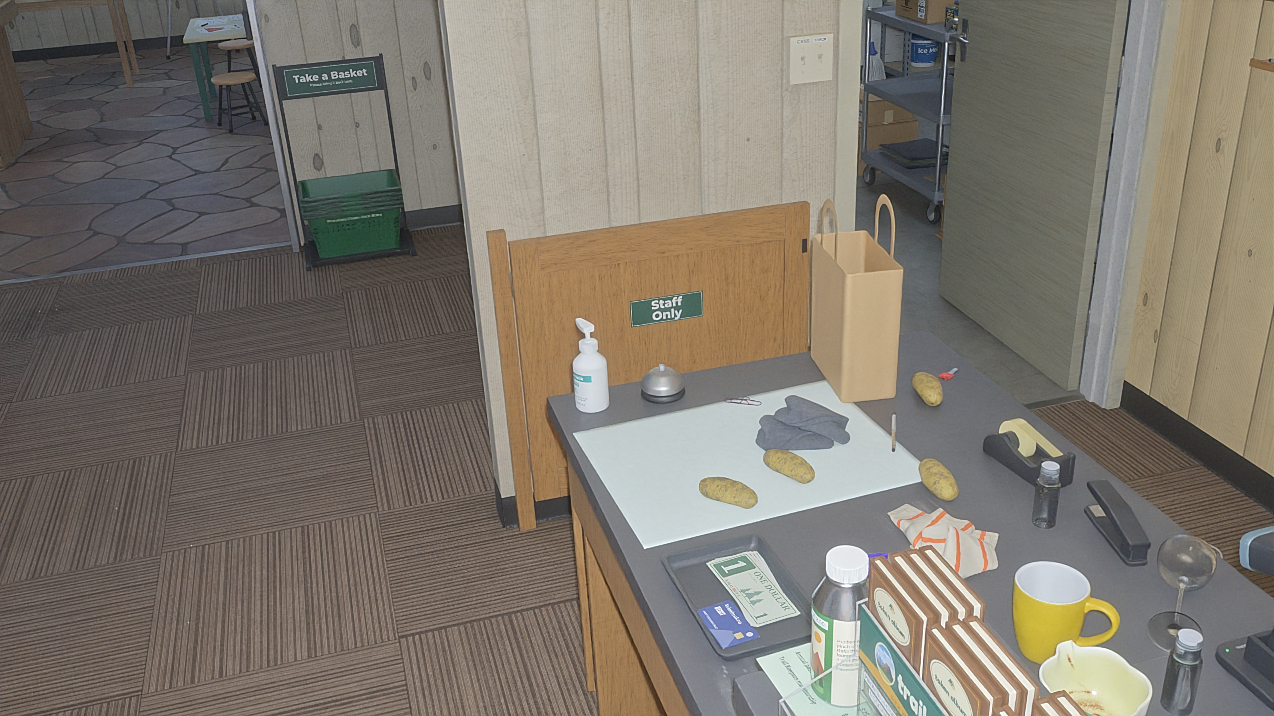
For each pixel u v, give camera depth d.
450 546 3.198
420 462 3.618
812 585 1.620
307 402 4.028
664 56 2.838
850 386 2.080
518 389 3.063
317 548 3.221
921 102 5.365
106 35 10.404
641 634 1.811
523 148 2.833
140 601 3.042
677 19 2.809
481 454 3.644
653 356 3.097
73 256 5.531
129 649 2.867
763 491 1.844
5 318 4.866
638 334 3.058
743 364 2.258
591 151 2.885
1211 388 3.298
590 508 2.068
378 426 3.844
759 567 1.649
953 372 2.178
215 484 3.560
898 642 1.038
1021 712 0.917
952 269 4.444
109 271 5.319
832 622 1.137
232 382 4.202
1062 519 1.734
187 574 3.141
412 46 5.276
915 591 1.031
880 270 2.116
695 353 3.127
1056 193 3.694
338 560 3.164
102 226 5.926
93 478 3.630
